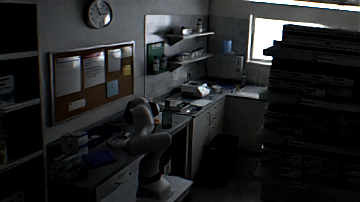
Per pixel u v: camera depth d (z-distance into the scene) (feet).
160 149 5.664
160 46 10.858
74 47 7.358
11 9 5.114
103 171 6.524
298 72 5.116
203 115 11.012
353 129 5.178
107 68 8.467
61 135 6.998
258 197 10.640
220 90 13.440
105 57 8.347
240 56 14.542
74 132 7.577
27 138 5.469
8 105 4.856
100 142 7.704
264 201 6.062
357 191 4.957
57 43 6.896
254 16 14.747
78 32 7.423
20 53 4.882
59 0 6.825
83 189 5.944
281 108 5.497
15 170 5.615
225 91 13.364
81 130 7.778
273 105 5.621
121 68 9.028
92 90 8.023
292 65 5.609
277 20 14.622
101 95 8.359
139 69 9.925
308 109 5.594
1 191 5.221
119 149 7.507
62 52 6.991
